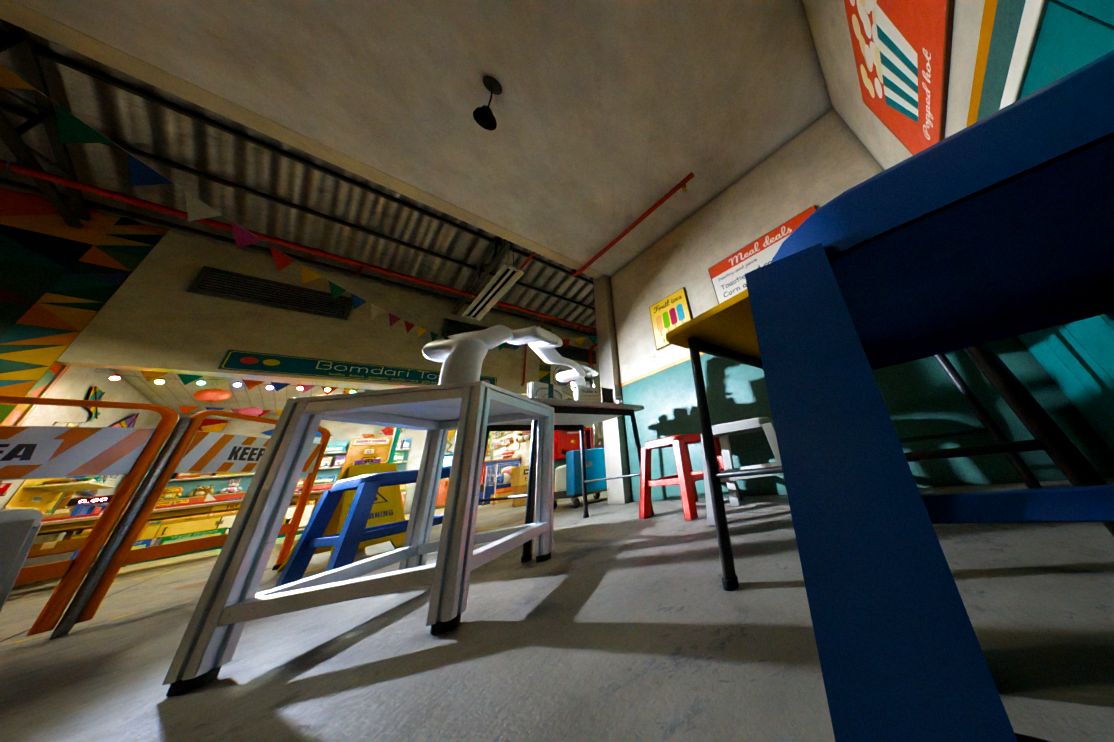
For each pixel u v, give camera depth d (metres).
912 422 1.109
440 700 0.336
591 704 0.296
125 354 2.517
